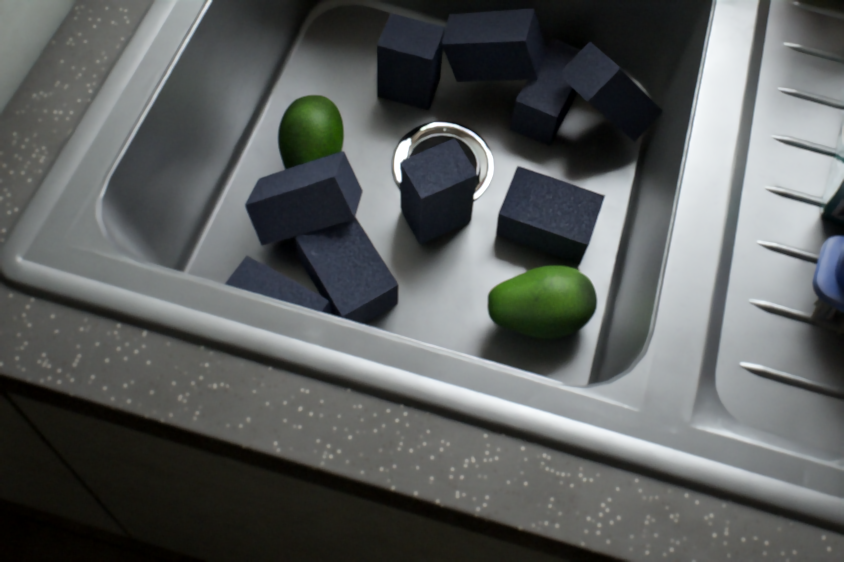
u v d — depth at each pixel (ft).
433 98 3.233
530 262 2.951
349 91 3.214
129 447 2.876
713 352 2.241
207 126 2.785
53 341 2.096
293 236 2.783
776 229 2.442
